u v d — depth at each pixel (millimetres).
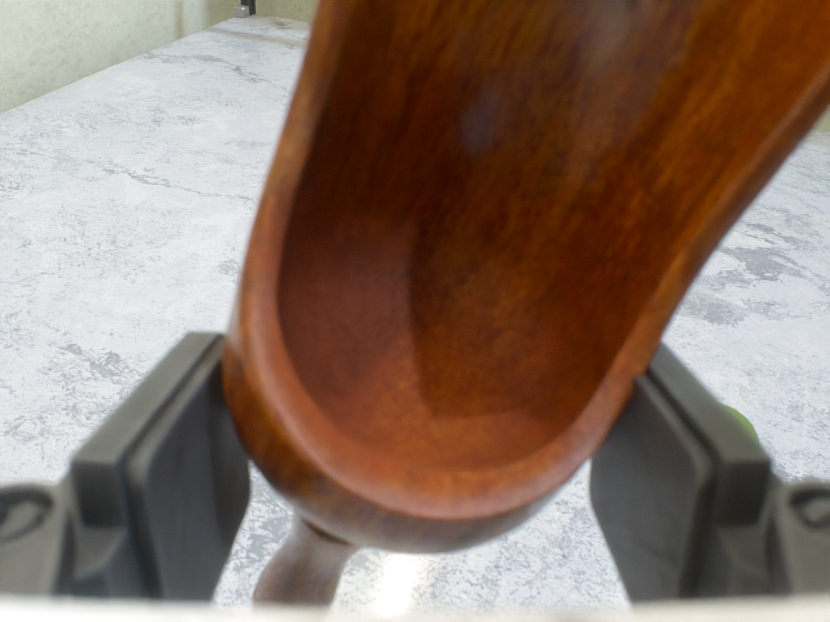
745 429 68
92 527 65
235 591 329
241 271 80
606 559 359
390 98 90
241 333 79
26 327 473
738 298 568
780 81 70
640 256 89
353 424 94
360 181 98
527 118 97
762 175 72
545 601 337
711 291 574
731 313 550
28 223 582
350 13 69
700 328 530
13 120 755
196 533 80
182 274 538
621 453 90
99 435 67
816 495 63
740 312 552
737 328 534
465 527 77
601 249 96
